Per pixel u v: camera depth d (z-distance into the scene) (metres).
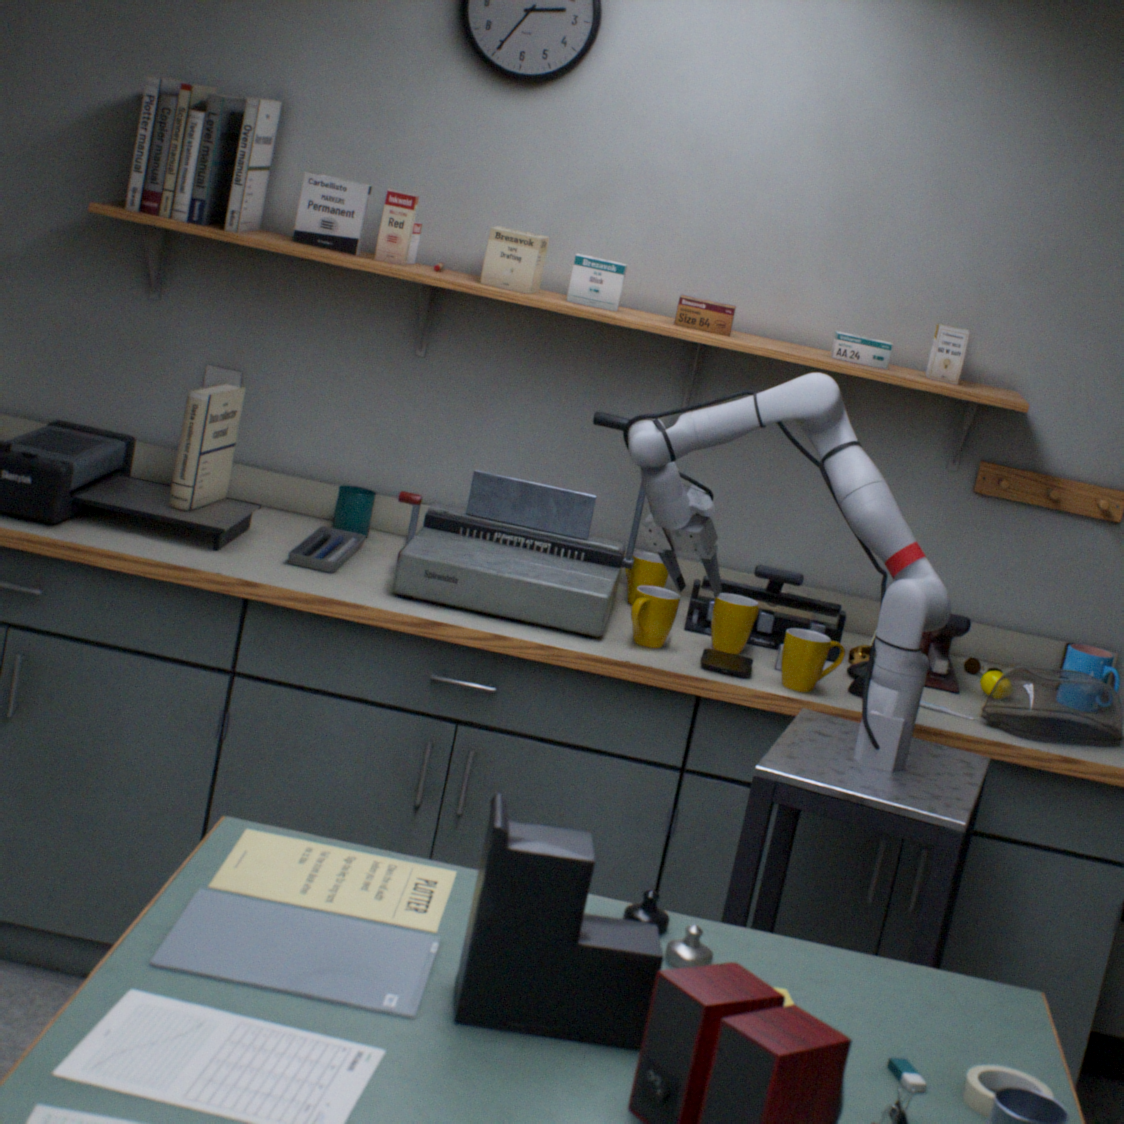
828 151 4.572
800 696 4.057
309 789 4.171
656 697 4.115
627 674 4.047
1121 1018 4.853
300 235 4.494
